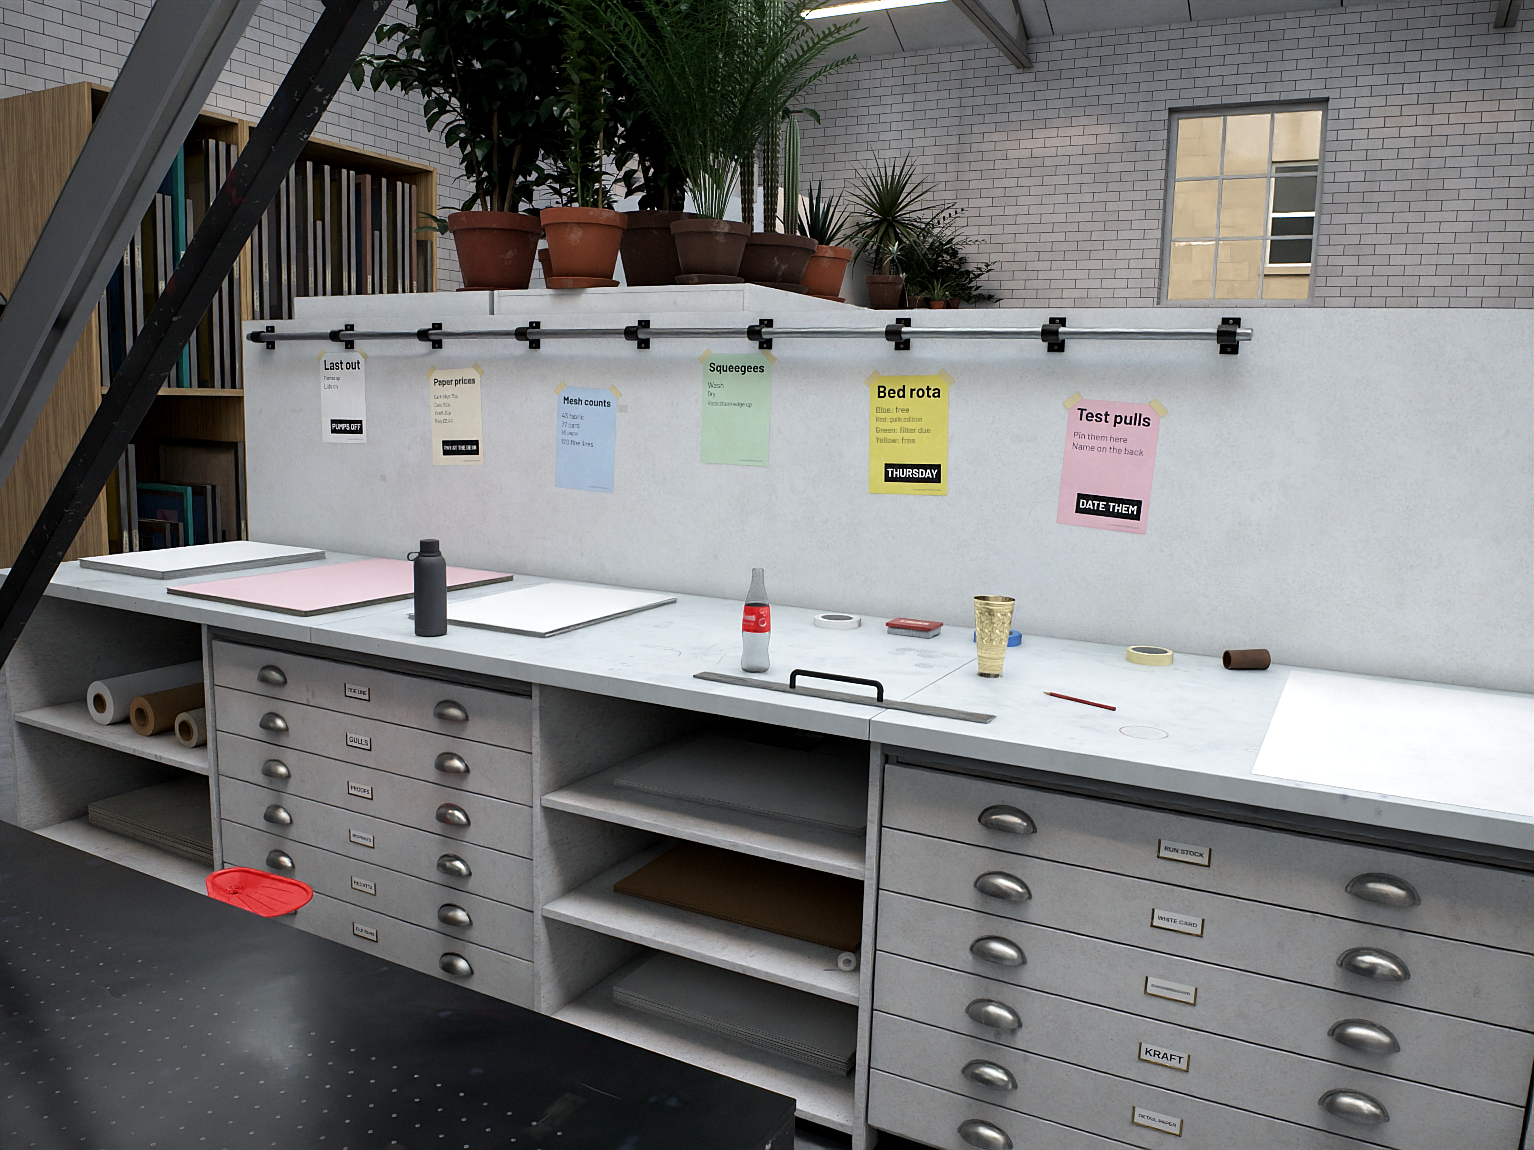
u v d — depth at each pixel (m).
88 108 5.798
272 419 4.021
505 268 3.847
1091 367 2.702
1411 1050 1.734
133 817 3.484
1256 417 2.546
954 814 2.045
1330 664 2.533
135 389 1.125
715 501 3.219
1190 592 2.656
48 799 3.553
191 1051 0.981
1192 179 10.158
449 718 2.551
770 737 2.955
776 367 3.084
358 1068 0.969
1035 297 10.760
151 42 0.832
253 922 1.229
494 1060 0.990
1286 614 2.564
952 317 2.844
